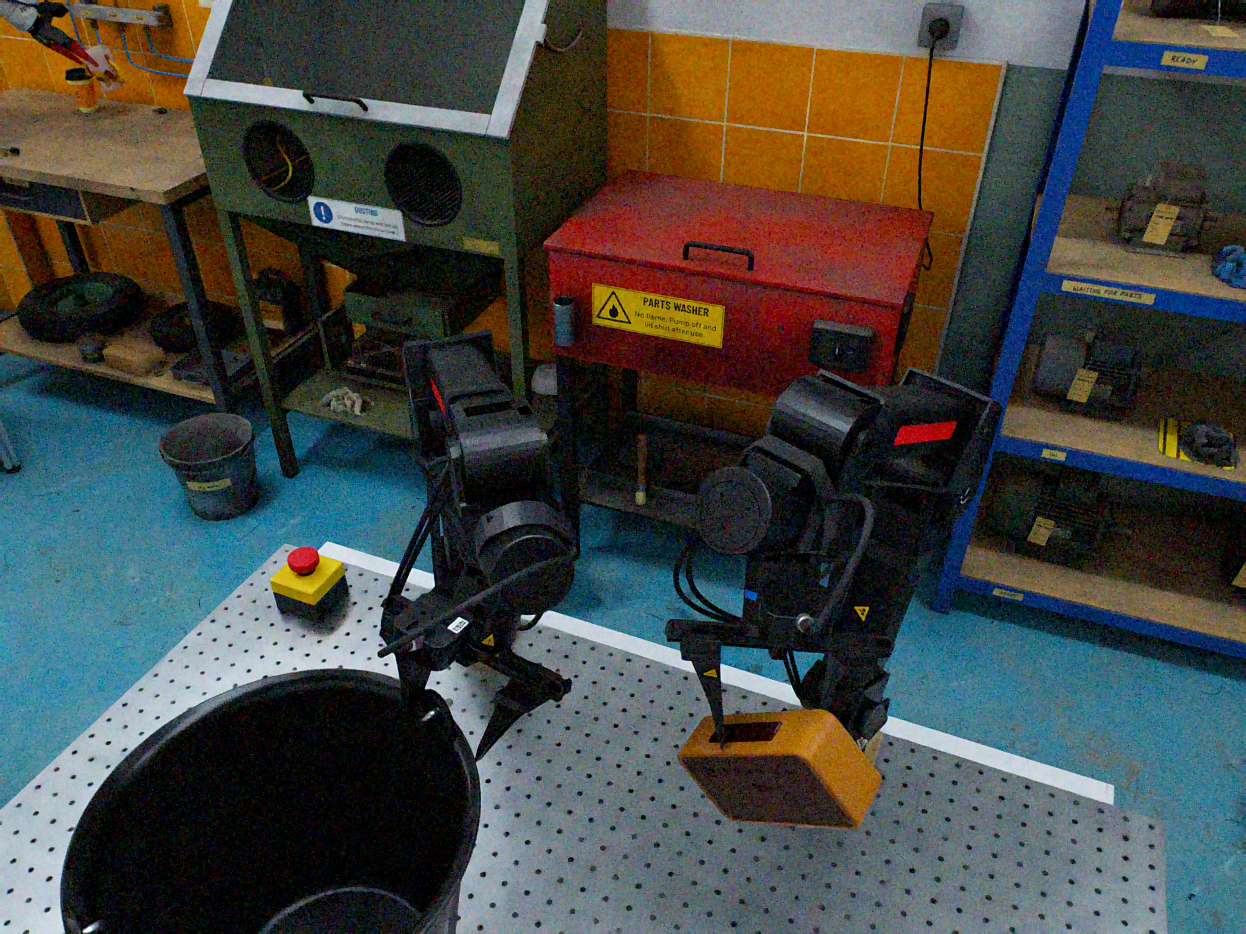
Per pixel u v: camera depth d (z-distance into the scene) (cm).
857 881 100.7
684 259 205.7
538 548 70.0
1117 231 210.0
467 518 107.3
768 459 70.7
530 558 70.1
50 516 282.2
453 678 122.3
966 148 231.6
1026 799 108.6
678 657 125.6
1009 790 109.5
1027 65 218.0
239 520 281.0
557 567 70.9
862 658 74.2
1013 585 240.0
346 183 228.3
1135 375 217.0
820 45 230.7
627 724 116.6
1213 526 258.2
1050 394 225.8
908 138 235.1
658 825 105.8
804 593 68.0
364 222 232.7
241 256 254.9
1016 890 100.0
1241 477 205.2
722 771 77.5
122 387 338.2
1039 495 242.1
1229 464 207.2
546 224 233.6
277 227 249.2
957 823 106.1
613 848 103.6
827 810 72.0
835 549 232.4
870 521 62.3
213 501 275.5
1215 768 214.2
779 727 73.4
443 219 238.6
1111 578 242.1
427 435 96.8
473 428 73.4
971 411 88.4
